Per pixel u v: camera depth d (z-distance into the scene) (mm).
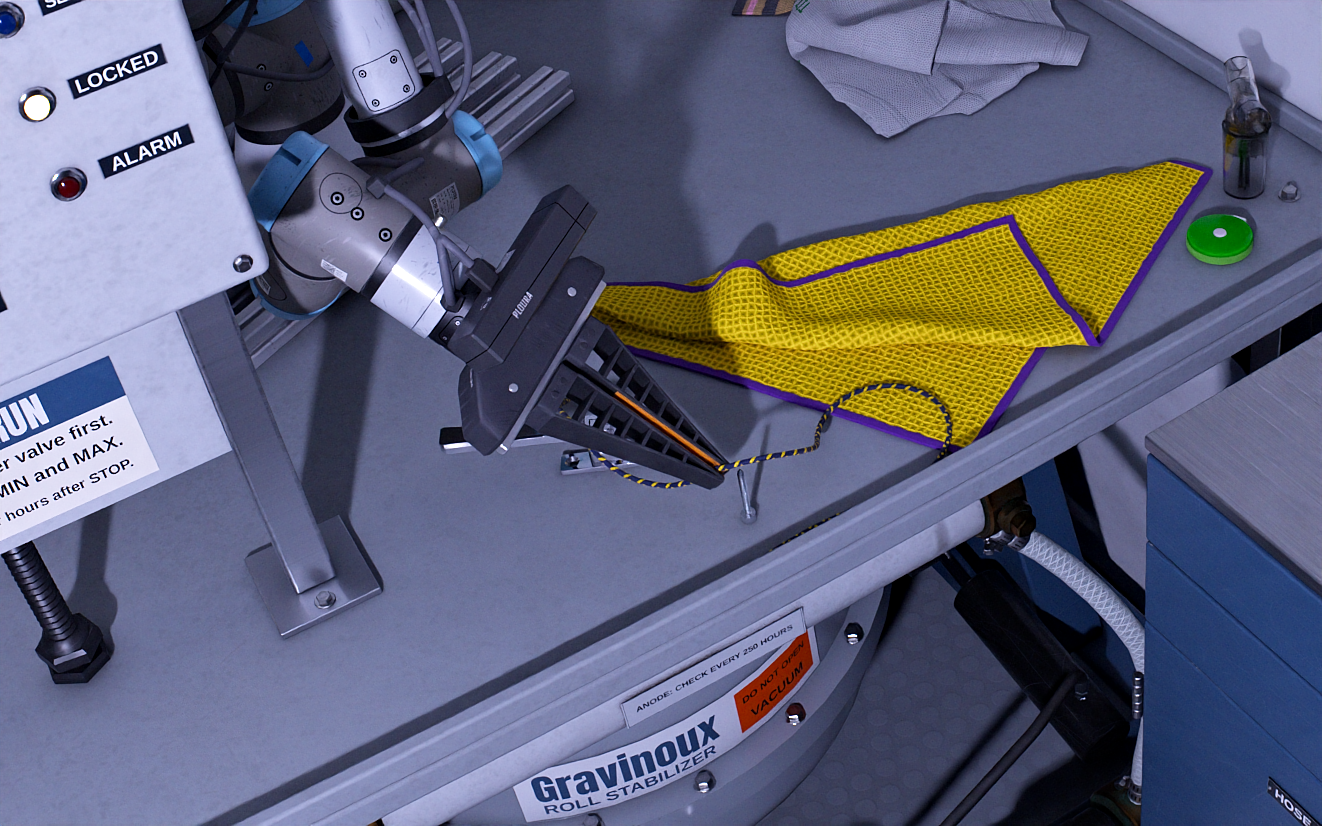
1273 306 1270
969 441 1186
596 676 1044
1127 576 2024
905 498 1131
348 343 1326
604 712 1224
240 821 950
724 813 1530
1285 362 1203
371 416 1257
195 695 1052
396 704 1040
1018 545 1430
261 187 1045
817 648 1557
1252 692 1162
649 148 1506
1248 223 1354
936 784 1953
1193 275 1310
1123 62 1553
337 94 1370
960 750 1989
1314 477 1113
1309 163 1410
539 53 1649
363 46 1150
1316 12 1378
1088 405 1196
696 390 1254
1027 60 1543
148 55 854
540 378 1080
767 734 1509
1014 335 1252
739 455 1197
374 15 1151
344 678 1059
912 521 1145
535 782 1415
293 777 997
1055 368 1241
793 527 1139
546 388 1086
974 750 1988
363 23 1146
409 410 1259
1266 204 1372
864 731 2023
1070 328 1252
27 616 1113
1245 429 1154
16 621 1109
